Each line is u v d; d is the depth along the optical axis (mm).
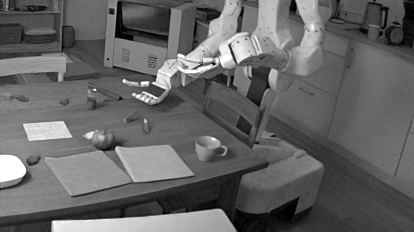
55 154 1313
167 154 1328
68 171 1210
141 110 1677
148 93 1652
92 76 3476
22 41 4916
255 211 1728
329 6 1529
